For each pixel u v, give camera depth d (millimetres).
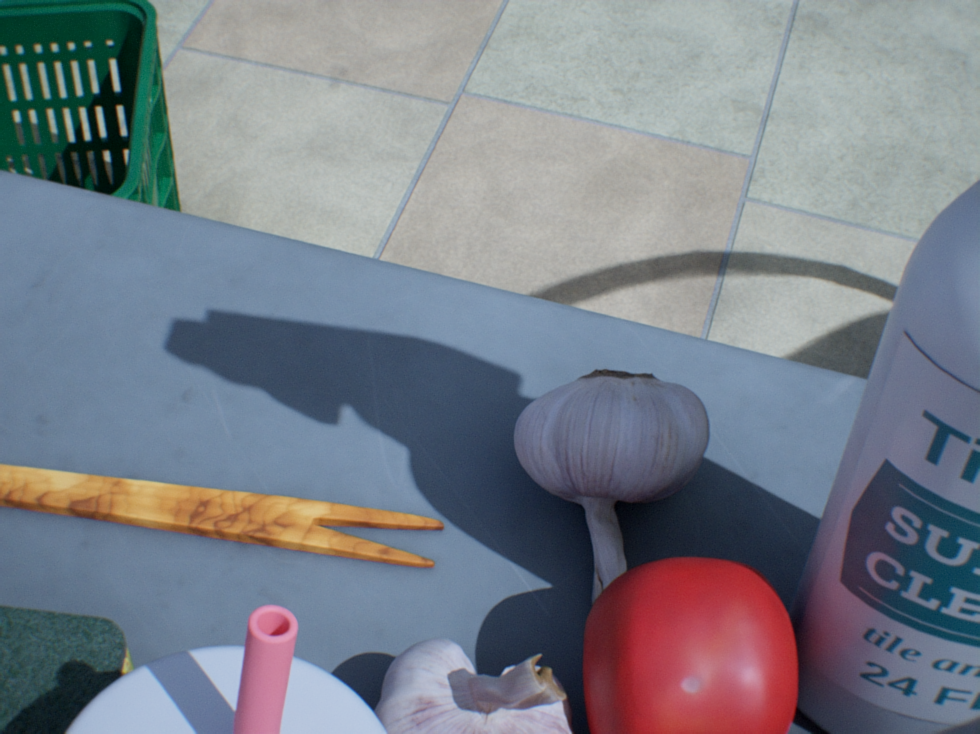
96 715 341
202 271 549
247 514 476
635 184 1992
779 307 1863
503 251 1903
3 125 1825
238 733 321
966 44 2229
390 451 501
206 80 2096
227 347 526
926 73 2177
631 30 2205
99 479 482
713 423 514
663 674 388
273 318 536
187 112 2051
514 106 2083
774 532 486
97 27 1733
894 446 349
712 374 527
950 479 342
